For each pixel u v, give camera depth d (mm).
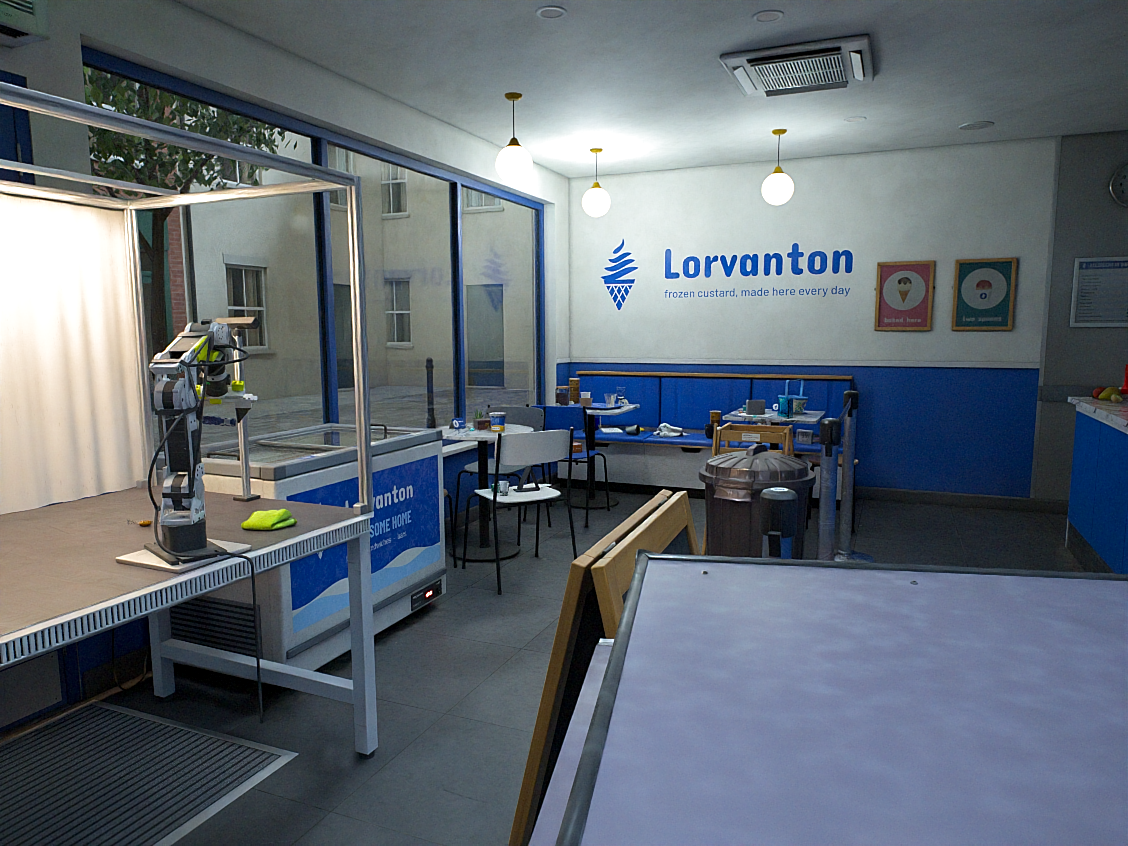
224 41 3268
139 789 2262
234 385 2131
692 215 6302
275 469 2663
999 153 5418
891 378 5865
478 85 4112
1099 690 590
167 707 2764
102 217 2576
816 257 5970
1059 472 5508
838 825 432
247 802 2206
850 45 3477
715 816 440
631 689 596
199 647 2728
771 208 6056
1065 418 5455
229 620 2825
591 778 472
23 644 1419
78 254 2511
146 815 2142
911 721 545
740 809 447
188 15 3100
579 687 1309
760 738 524
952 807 447
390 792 2250
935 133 5185
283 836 2057
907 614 748
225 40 3273
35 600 1590
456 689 2890
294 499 2754
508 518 5488
